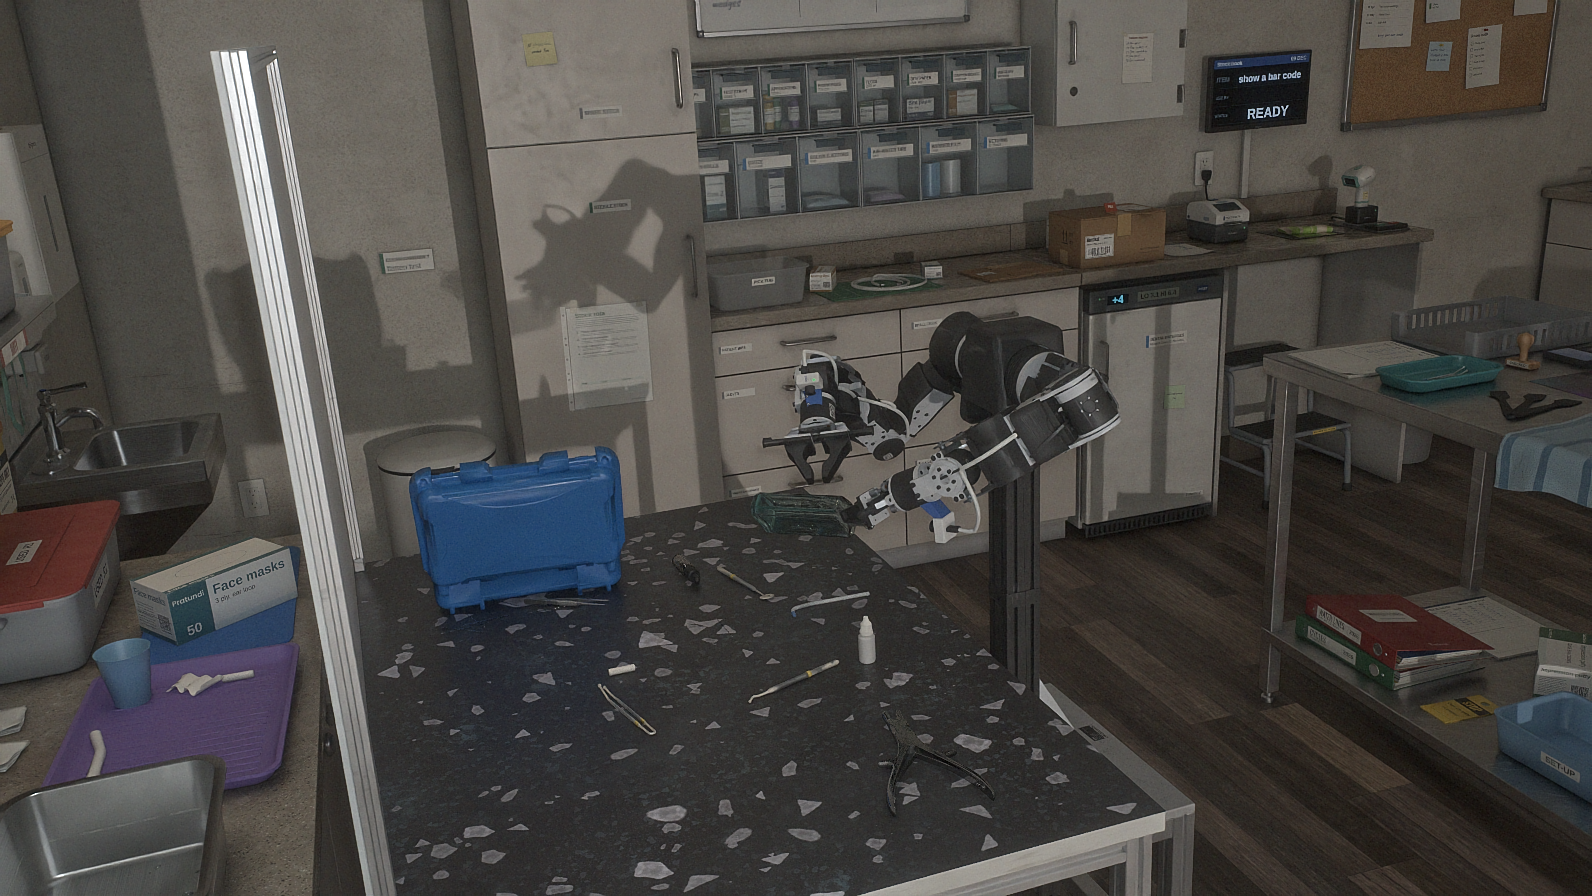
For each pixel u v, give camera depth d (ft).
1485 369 9.261
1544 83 16.428
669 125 11.390
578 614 7.019
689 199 11.626
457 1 11.438
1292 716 10.738
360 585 7.556
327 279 12.680
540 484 6.666
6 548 6.358
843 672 6.241
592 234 11.447
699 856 4.932
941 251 14.529
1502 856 8.925
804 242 14.072
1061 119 13.716
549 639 6.751
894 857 4.862
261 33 11.926
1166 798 7.041
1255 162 15.534
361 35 12.180
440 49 12.421
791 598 7.066
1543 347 9.789
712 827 5.103
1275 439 10.306
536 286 11.422
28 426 9.541
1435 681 9.857
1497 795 9.583
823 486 13.183
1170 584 13.248
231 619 6.300
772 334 12.557
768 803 5.237
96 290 12.097
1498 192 16.759
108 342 12.248
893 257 14.370
